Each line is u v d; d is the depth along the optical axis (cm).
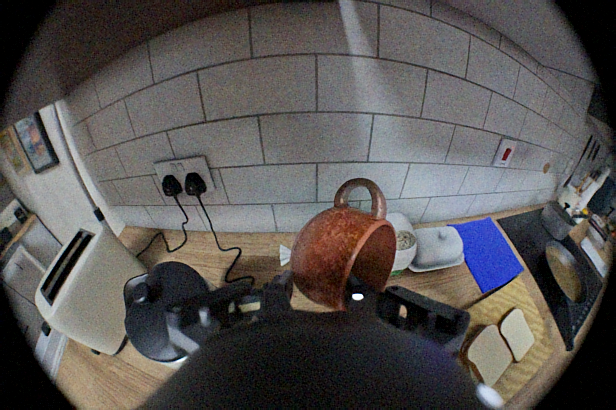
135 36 14.7
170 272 16.4
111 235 26.2
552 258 26.1
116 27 9.2
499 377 10.8
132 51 19.6
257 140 33.9
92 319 15.3
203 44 22.2
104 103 24.3
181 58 23.0
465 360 16.9
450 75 24.7
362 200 43.3
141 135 30.9
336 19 21.0
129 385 13.8
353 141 34.4
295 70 26.4
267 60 25.2
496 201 45.6
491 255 36.0
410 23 20.0
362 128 32.7
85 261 17.9
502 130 29.9
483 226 44.6
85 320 13.7
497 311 22.8
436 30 19.8
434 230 39.4
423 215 47.4
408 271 38.2
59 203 44.8
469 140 32.8
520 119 27.0
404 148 35.0
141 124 29.4
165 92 26.3
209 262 41.8
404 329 7.6
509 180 39.8
